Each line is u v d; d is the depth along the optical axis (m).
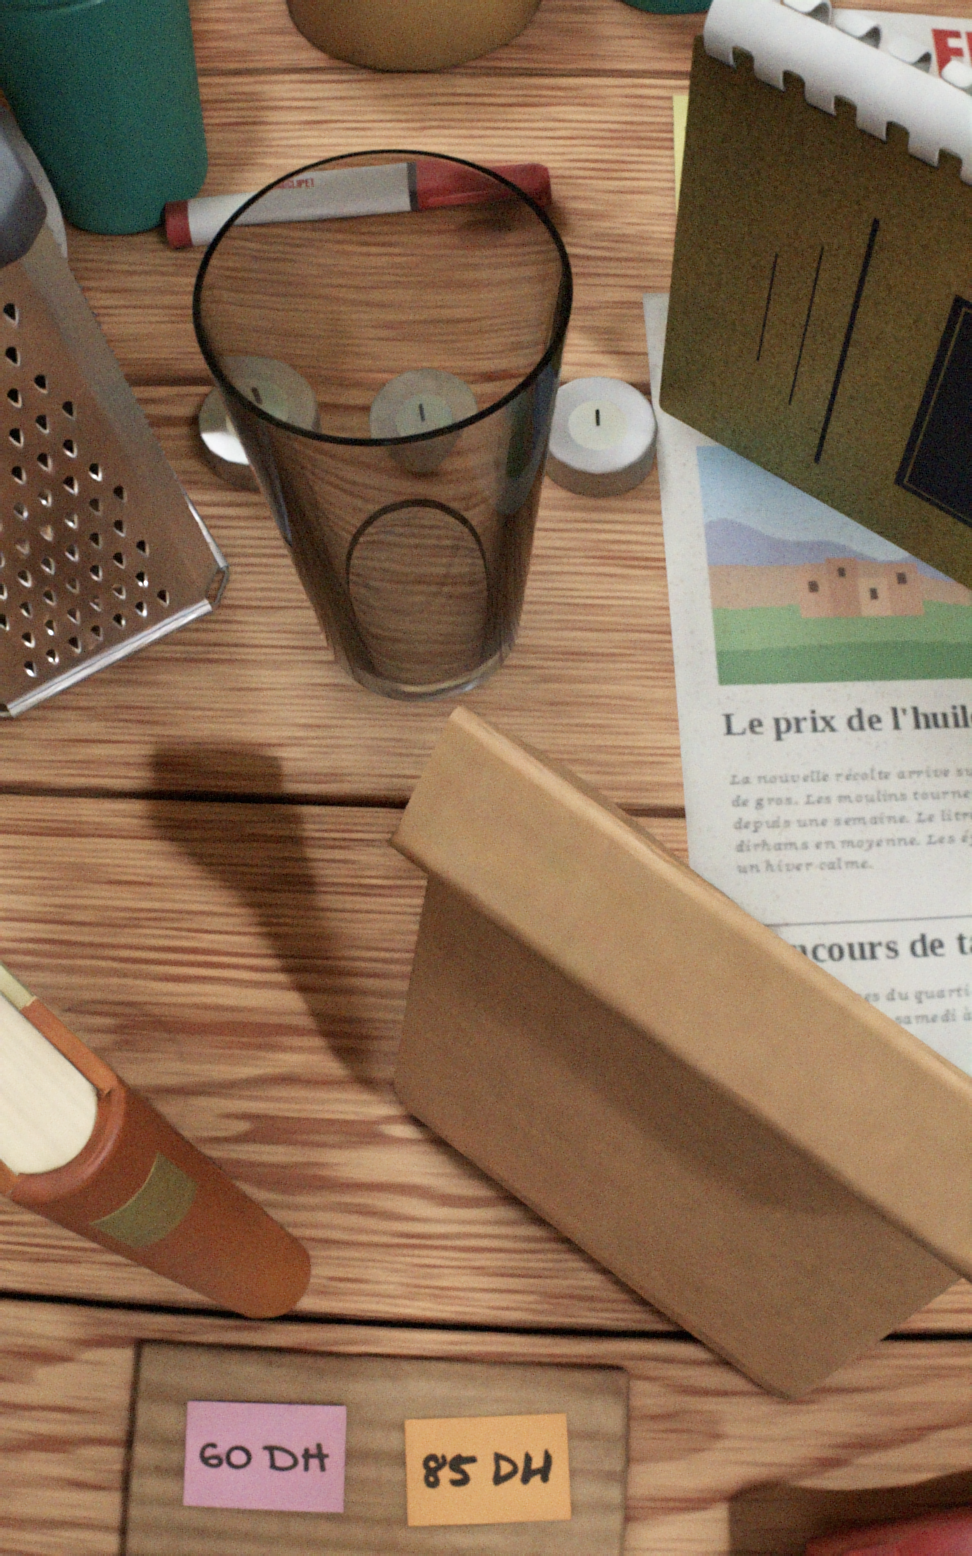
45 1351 0.433
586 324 0.560
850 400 0.477
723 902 0.264
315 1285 0.440
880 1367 0.427
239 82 0.611
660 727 0.502
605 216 0.579
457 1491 0.409
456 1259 0.442
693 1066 0.274
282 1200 0.450
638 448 0.523
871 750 0.496
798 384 0.487
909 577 0.519
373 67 0.611
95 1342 0.434
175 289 0.571
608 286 0.567
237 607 0.521
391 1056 0.465
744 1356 0.388
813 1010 0.260
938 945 0.472
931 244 0.404
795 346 0.473
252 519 0.534
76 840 0.492
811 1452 0.419
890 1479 0.415
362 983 0.473
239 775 0.499
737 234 0.448
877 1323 0.328
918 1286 0.306
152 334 0.564
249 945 0.478
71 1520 0.415
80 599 0.483
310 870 0.487
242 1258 0.349
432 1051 0.386
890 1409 0.422
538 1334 0.435
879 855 0.483
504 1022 0.347
